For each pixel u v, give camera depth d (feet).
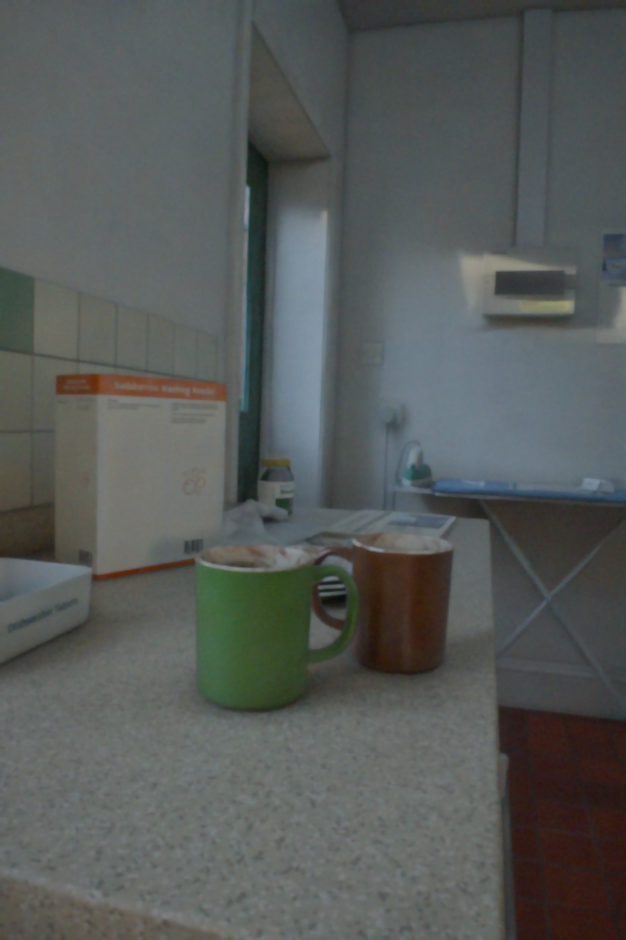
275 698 1.400
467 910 0.827
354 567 1.699
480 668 1.691
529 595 8.223
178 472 2.682
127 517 2.511
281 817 1.021
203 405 2.753
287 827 0.996
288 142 7.269
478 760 1.219
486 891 0.863
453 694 1.522
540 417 8.044
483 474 8.264
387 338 8.448
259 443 8.099
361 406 8.594
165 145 3.863
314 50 6.799
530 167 7.741
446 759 1.220
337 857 0.928
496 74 7.878
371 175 8.350
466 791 1.112
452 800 1.083
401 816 1.034
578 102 7.668
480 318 8.140
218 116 4.568
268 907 0.823
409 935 0.782
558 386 7.965
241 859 0.916
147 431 2.550
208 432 2.786
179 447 2.676
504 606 8.310
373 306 8.464
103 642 1.782
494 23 7.837
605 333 7.767
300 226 7.798
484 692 1.538
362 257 8.455
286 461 4.218
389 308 8.414
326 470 8.089
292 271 7.861
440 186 8.146
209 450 2.798
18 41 2.601
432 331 8.299
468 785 1.131
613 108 7.576
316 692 1.510
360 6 7.741
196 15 4.128
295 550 1.573
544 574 8.160
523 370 8.055
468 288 8.151
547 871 5.149
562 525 8.066
